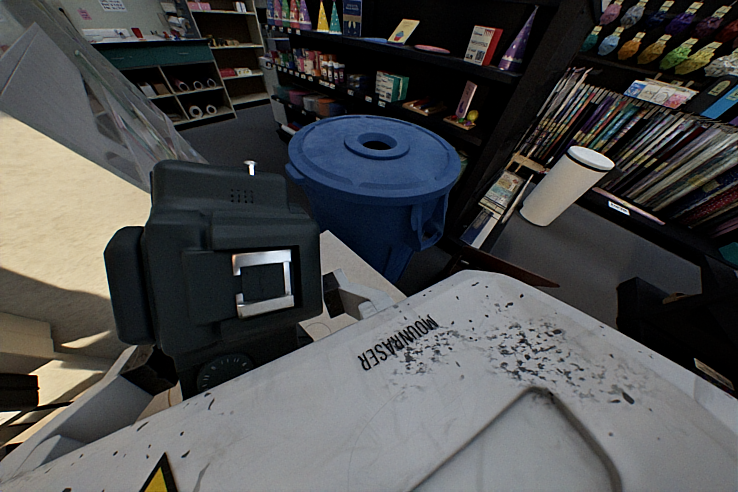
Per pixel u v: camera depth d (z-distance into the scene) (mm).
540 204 1742
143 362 65
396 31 1171
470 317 55
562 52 764
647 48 1437
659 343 1068
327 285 92
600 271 1586
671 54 1367
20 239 119
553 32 591
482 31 808
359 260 329
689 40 1293
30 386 127
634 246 1850
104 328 191
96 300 173
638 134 1786
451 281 70
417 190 579
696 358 1028
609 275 1568
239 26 2669
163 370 72
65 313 159
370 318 61
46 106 224
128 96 731
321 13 1317
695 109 1501
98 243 152
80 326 173
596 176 1397
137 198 156
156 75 2332
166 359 75
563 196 1585
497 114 1145
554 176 1586
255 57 3029
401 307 62
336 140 737
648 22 1408
